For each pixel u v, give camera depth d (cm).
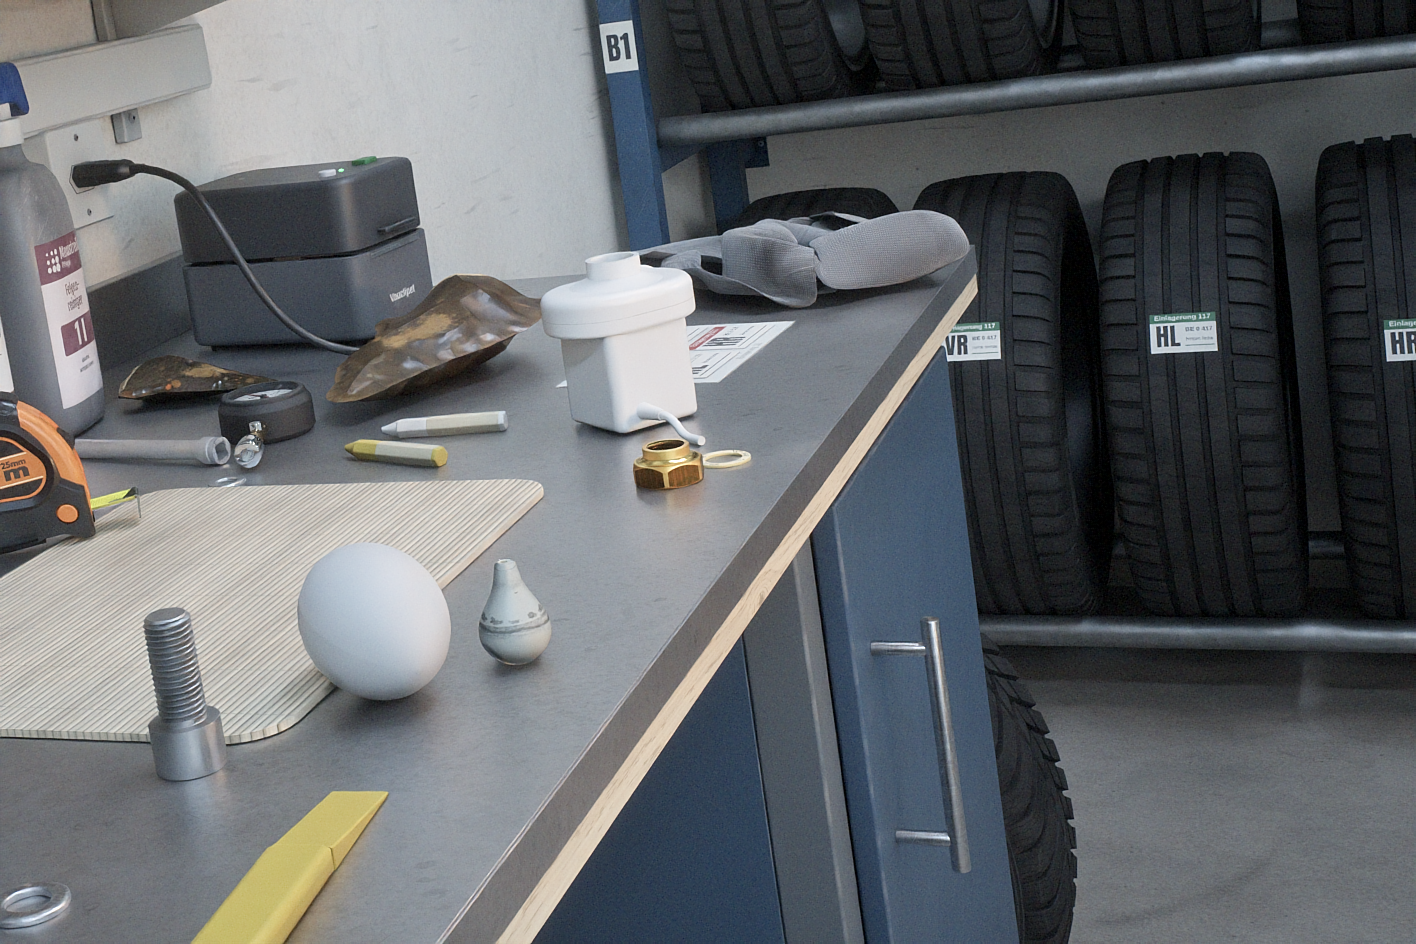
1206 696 288.9
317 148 214.7
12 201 144.9
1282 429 258.1
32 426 118.2
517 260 263.3
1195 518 262.4
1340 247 256.8
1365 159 266.4
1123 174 282.0
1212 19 257.1
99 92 170.5
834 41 283.4
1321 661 294.8
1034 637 285.6
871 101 280.2
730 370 136.6
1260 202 267.5
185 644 82.7
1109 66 268.7
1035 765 184.3
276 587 104.4
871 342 138.4
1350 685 285.7
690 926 131.9
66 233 149.5
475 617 96.4
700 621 93.5
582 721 82.2
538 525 109.2
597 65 297.0
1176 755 272.4
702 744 128.9
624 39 288.1
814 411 123.2
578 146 287.2
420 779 79.1
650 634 90.6
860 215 295.7
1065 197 290.5
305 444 135.4
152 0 176.0
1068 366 314.7
